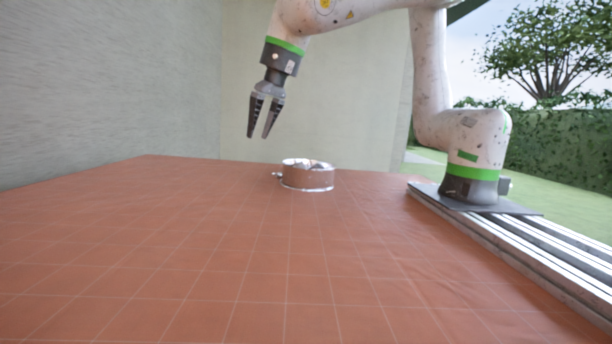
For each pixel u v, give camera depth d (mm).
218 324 292
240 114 2779
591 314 348
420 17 777
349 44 2688
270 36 624
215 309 314
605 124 5292
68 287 327
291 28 585
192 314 303
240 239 489
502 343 302
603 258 483
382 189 952
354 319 318
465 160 707
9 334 258
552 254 497
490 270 460
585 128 5649
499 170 704
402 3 571
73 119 991
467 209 646
